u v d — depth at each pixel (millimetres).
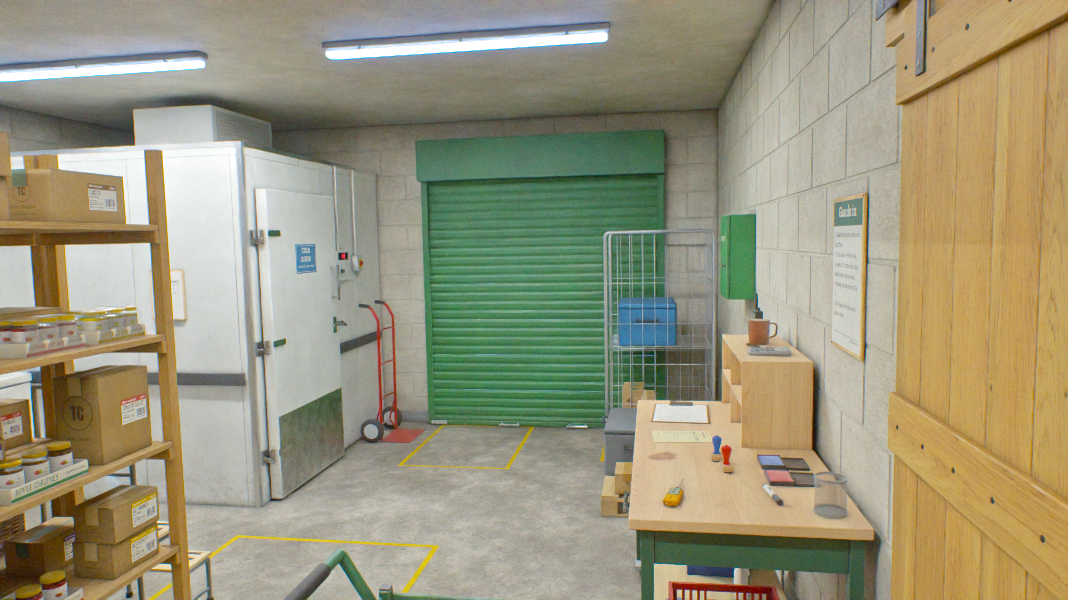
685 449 2485
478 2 3209
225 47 3850
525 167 6108
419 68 4406
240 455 4570
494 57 4179
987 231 1088
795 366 2436
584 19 3490
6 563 2490
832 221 2257
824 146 2356
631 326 5364
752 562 1864
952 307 1220
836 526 1805
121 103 5280
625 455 4610
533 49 4021
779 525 1821
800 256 2743
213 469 4611
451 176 6220
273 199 4586
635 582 3474
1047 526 898
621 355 6258
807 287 2622
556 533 4072
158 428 4650
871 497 1874
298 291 4905
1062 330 891
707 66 4510
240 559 3820
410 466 5344
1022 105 984
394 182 6520
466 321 6464
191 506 4615
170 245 4519
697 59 4326
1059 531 872
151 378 4601
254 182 4530
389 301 6630
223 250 4463
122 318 2518
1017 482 971
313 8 3244
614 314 6014
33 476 2162
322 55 4055
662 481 2164
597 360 6290
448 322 6491
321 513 4448
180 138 4985
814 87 2494
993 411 1072
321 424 5231
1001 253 1045
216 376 4524
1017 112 997
